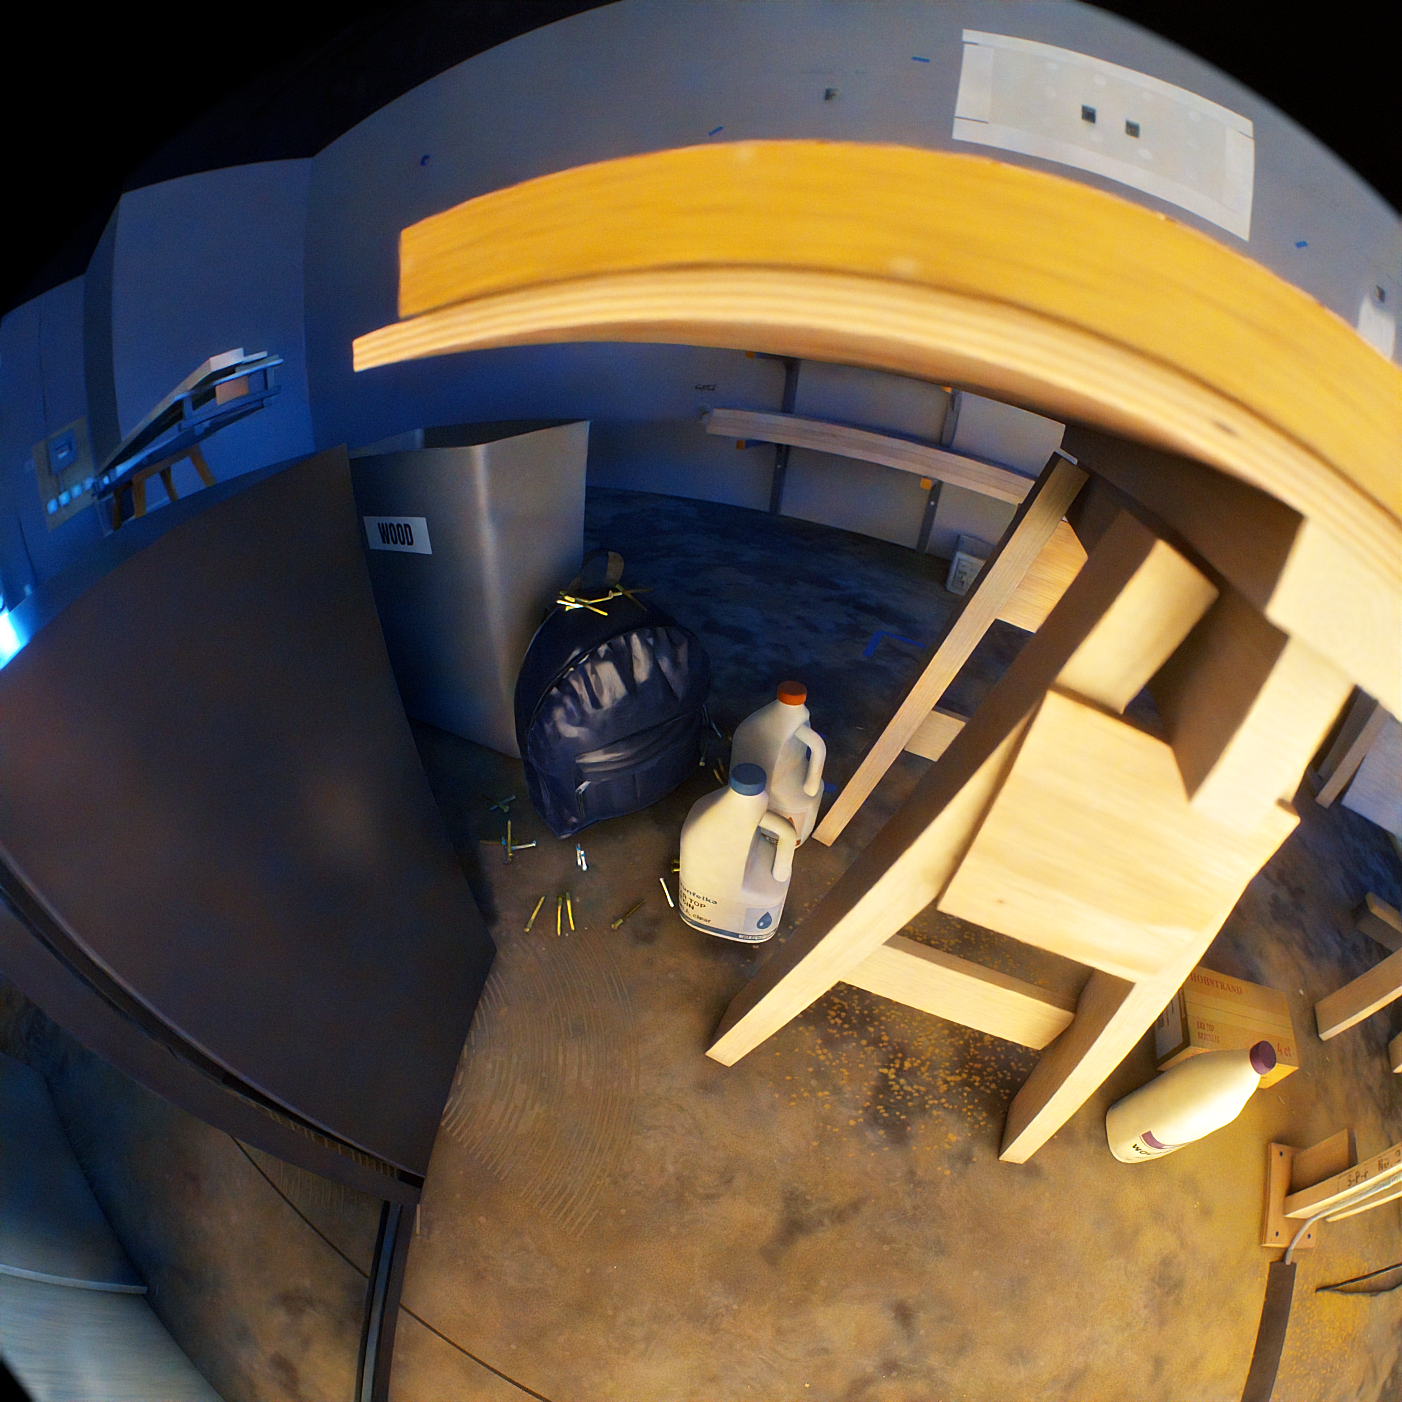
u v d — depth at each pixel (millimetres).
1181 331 67
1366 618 89
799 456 2184
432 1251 499
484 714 1038
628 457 2467
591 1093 683
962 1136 674
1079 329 87
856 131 902
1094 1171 626
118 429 1304
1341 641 99
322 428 2851
